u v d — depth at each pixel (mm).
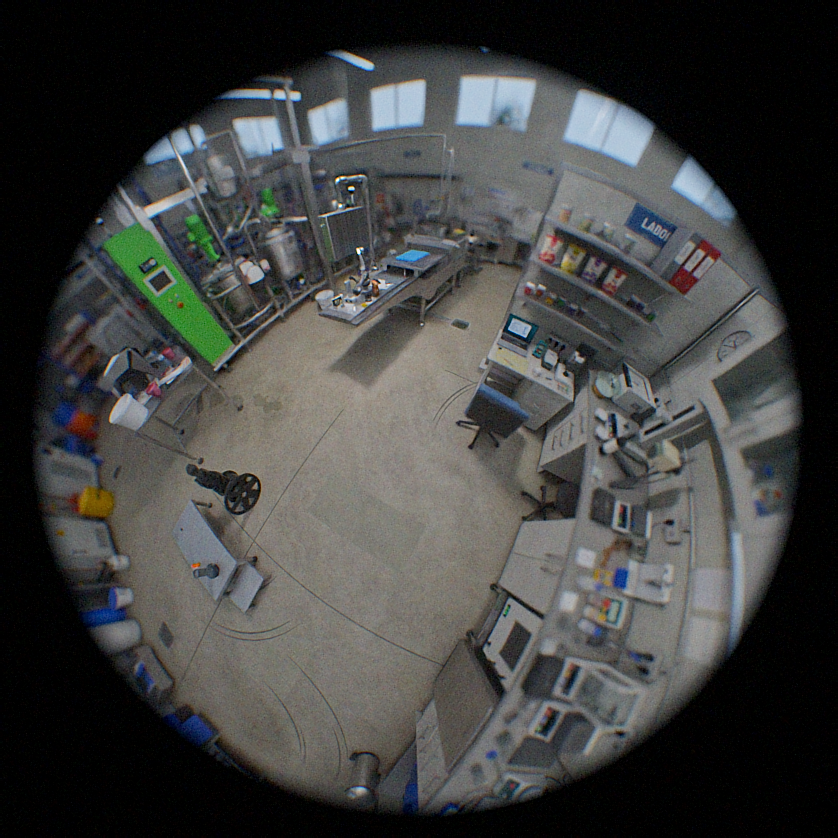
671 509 734
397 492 1856
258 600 1279
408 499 1830
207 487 1225
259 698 782
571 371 1471
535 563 1123
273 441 2029
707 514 491
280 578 1412
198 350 1890
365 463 1970
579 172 535
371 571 1524
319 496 1799
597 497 931
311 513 1720
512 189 3090
